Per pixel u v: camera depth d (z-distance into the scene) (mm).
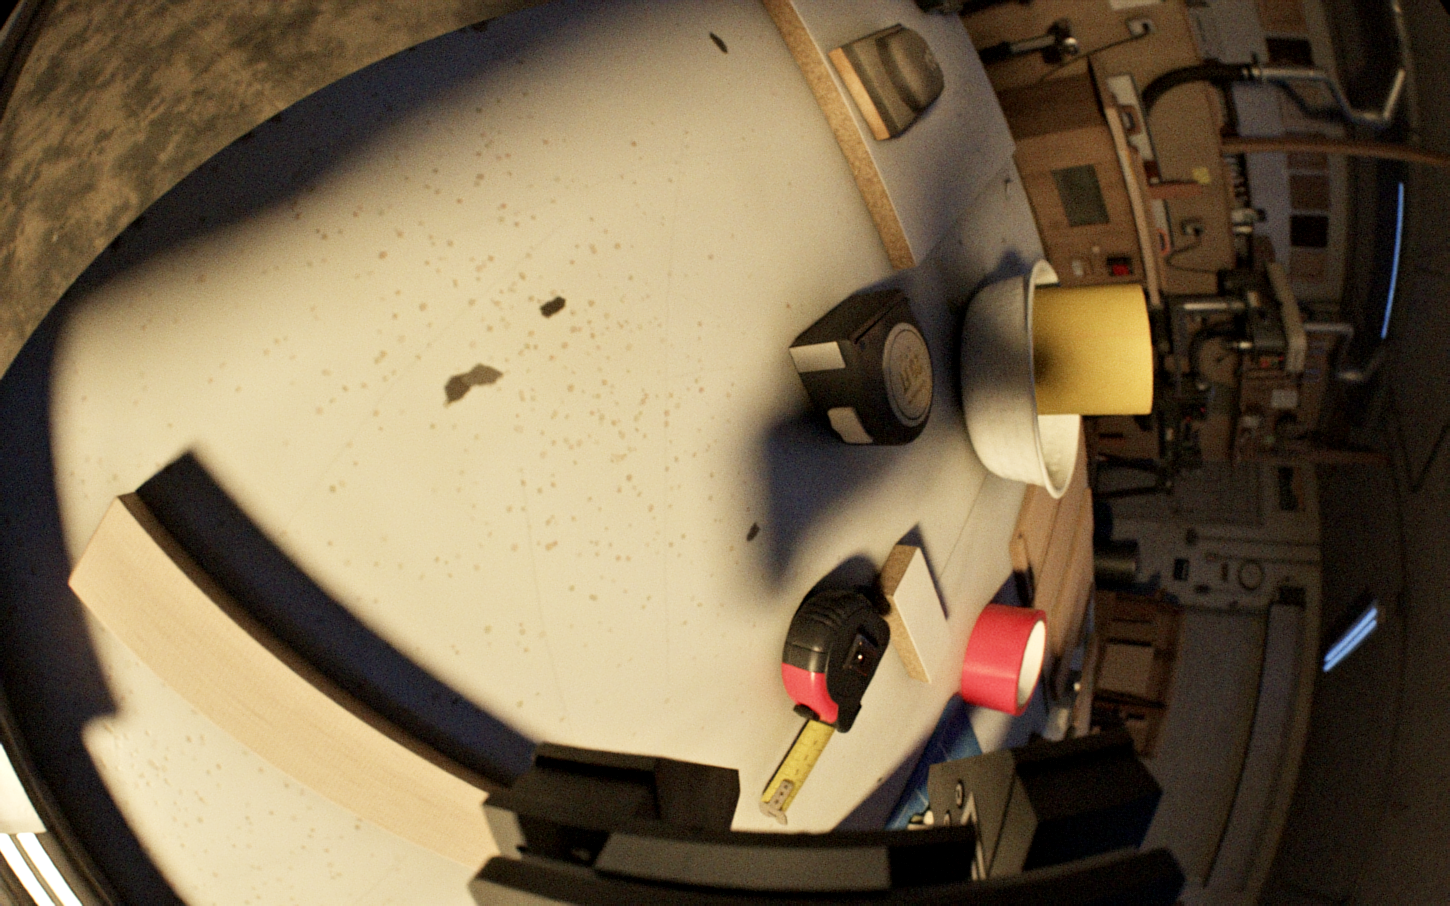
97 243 337
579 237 189
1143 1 974
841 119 289
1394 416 1483
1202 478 4347
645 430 214
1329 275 2159
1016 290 380
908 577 331
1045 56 1426
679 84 215
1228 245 1590
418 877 141
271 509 120
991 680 444
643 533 215
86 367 70
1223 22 1394
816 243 287
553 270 183
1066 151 1325
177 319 93
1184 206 1602
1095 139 1226
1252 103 1707
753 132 251
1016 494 551
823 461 295
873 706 350
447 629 160
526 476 180
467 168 155
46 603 57
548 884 57
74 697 60
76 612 66
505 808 73
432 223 149
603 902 54
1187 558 4104
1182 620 3305
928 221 349
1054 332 372
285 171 110
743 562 255
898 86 274
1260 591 3362
